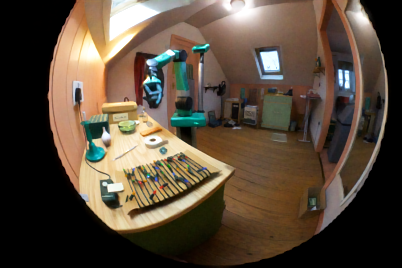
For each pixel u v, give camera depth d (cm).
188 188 16.4
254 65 264.3
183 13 126.5
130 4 41.6
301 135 185.1
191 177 20.1
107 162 15.4
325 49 97.3
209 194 17.3
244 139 198.6
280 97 233.1
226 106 333.1
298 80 225.2
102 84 67.3
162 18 92.4
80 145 10.1
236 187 81.9
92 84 35.0
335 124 98.5
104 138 22.1
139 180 13.7
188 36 221.0
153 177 16.2
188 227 12.4
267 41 194.0
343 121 66.4
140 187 11.9
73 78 10.3
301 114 229.1
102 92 67.9
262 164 117.1
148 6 57.2
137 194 9.9
